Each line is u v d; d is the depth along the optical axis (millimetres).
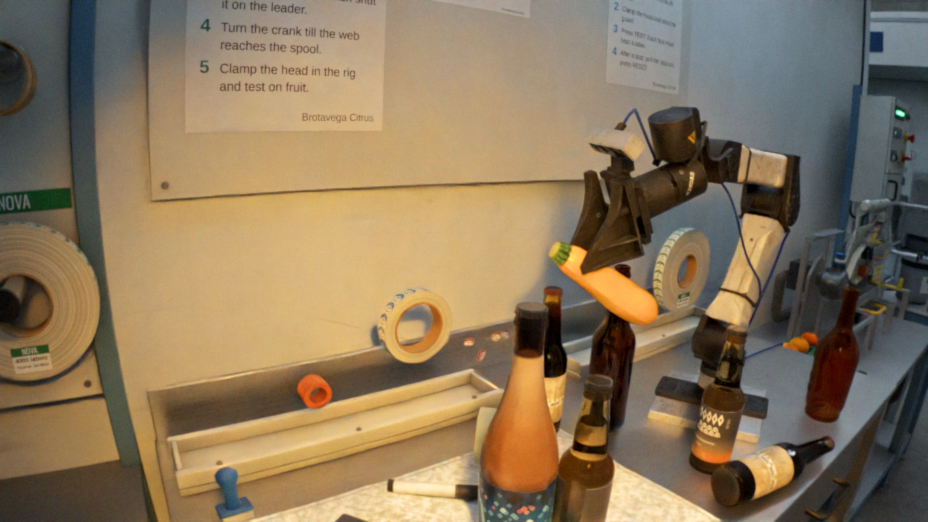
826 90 1845
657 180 659
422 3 830
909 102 6985
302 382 741
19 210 542
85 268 570
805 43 1672
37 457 628
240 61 692
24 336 535
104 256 629
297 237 814
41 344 550
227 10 664
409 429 789
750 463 632
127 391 700
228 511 563
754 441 777
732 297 843
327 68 767
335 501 629
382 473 702
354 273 884
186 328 739
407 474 697
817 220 1998
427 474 700
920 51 3826
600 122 1116
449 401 889
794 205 846
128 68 620
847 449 806
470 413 855
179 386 717
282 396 817
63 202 574
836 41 1847
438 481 686
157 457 680
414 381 960
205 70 667
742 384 986
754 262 841
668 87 1227
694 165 667
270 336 820
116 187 645
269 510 604
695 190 670
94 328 588
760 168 783
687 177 662
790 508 626
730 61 1396
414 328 975
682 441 794
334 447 720
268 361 825
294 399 830
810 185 1887
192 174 689
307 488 655
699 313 1336
